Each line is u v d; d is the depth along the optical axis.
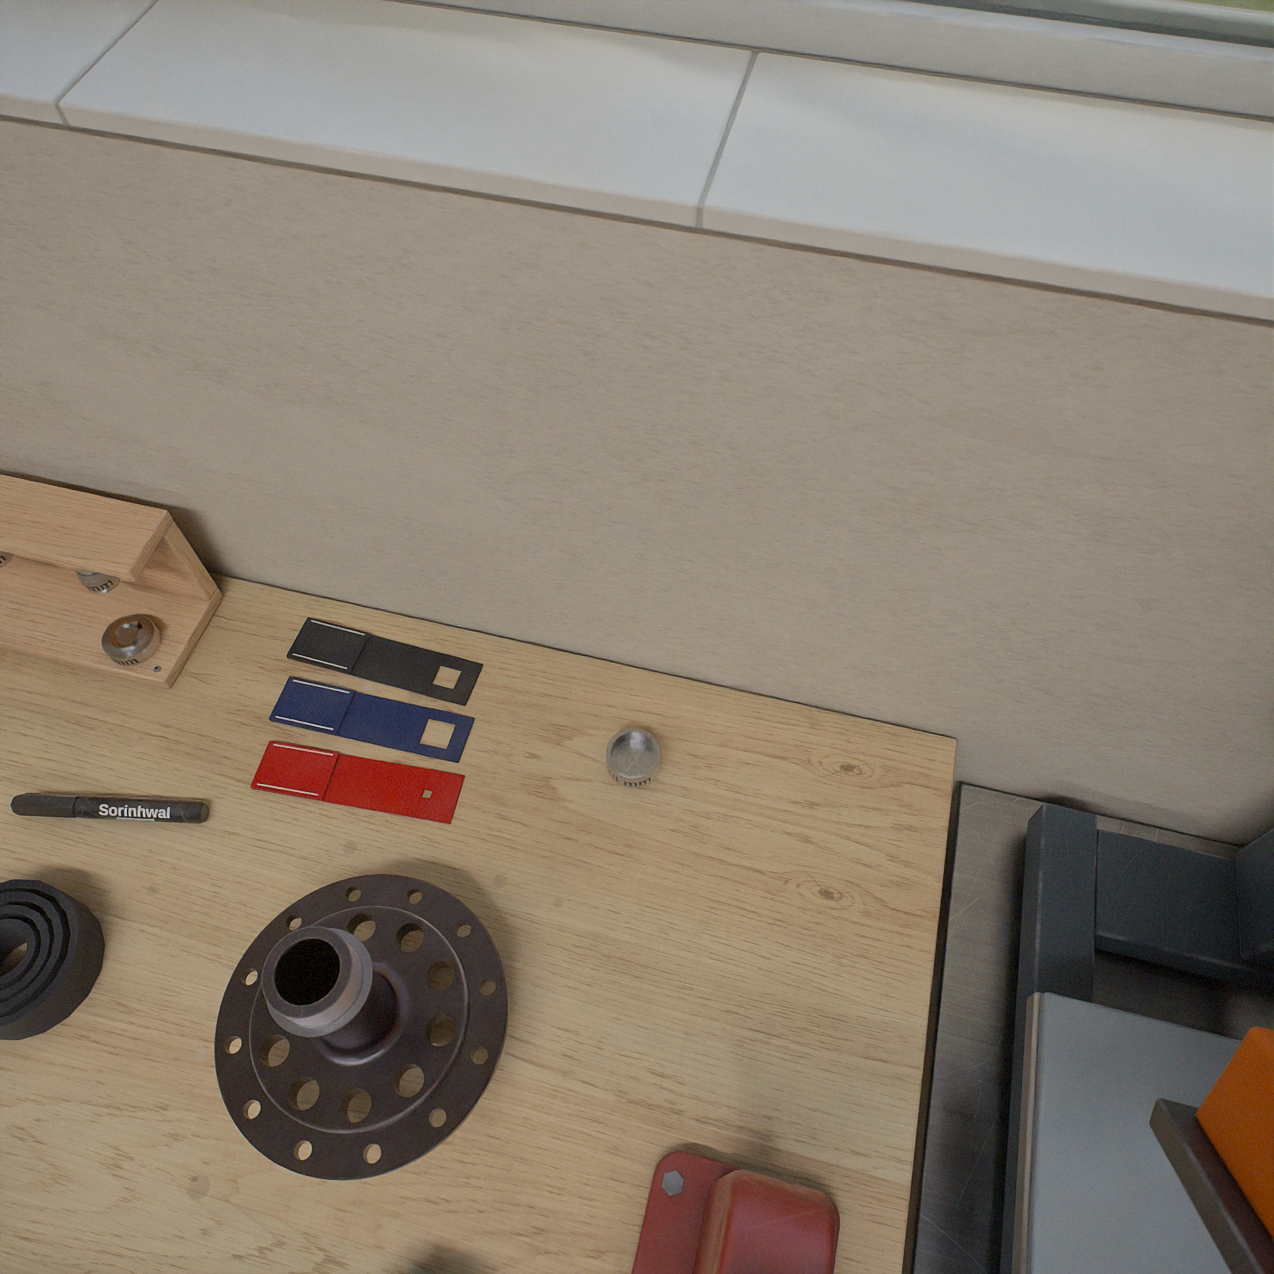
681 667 0.767
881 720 0.758
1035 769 0.761
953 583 0.598
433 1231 0.577
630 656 0.773
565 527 0.650
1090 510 0.519
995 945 0.731
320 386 0.593
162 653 0.763
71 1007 0.636
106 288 0.567
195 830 0.704
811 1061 0.625
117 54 0.472
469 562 0.717
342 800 0.713
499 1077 0.620
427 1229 0.578
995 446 0.498
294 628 0.791
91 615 0.782
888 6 0.448
